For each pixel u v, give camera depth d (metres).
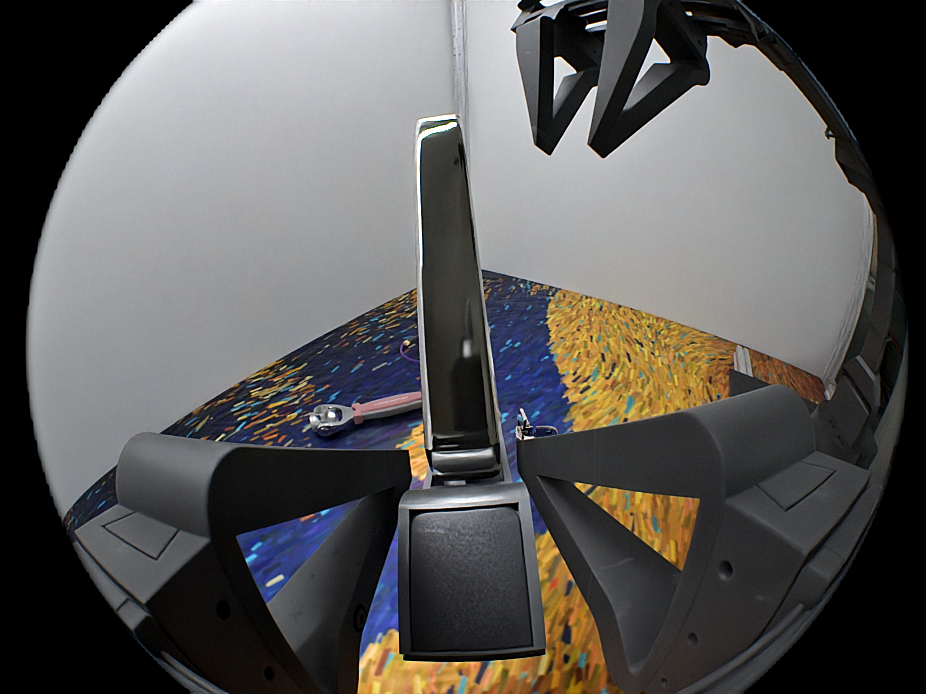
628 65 0.079
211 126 0.352
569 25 0.109
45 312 0.165
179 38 0.177
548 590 0.271
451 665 0.207
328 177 0.587
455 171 0.105
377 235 0.748
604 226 0.744
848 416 0.221
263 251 0.533
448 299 0.095
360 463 0.060
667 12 0.060
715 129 0.464
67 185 0.131
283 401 0.522
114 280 0.304
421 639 0.050
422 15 0.549
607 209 0.718
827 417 0.261
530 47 0.114
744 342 0.629
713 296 0.643
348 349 0.659
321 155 0.553
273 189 0.503
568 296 0.855
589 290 0.850
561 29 0.109
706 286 0.645
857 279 0.339
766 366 0.559
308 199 0.571
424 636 0.051
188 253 0.412
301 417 0.491
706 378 0.542
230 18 0.239
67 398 0.236
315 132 0.520
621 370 0.577
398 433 0.467
